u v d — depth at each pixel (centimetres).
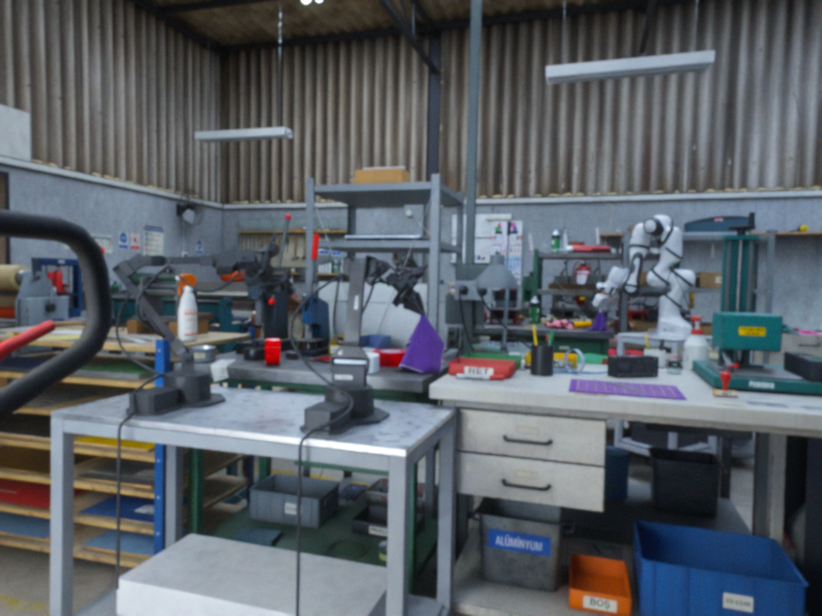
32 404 233.6
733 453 379.1
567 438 168.0
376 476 353.0
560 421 168.4
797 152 685.9
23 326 295.4
